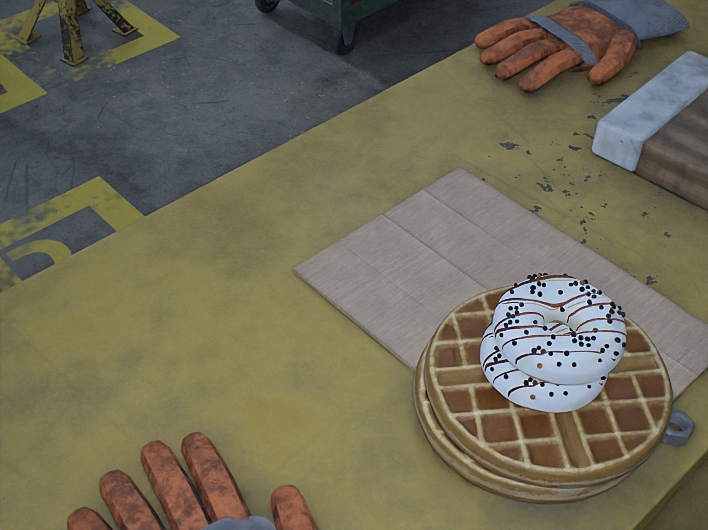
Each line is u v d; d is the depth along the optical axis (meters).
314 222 0.825
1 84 2.618
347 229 0.819
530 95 0.974
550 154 0.901
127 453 0.648
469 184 0.860
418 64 2.734
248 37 2.829
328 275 0.772
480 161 0.892
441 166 0.885
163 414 0.673
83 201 2.267
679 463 0.649
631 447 0.610
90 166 2.367
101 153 2.406
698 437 0.665
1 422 0.665
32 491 0.625
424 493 0.629
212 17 2.912
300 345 0.722
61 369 0.701
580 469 0.596
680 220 0.834
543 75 0.966
